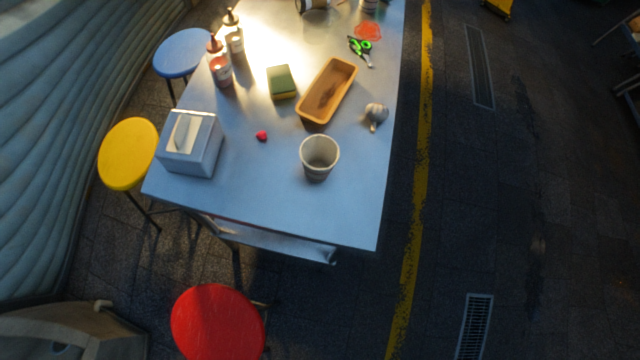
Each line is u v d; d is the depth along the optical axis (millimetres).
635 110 2284
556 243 1744
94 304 1183
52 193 1197
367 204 701
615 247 1773
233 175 698
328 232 669
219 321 838
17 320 847
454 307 1553
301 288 1537
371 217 690
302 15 918
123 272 1441
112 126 1725
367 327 1486
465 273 1632
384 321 1504
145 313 1374
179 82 1943
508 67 2323
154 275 1468
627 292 1636
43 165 1114
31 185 1068
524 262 1678
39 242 1148
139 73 1886
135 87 1889
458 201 1794
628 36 2466
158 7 1789
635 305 1604
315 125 765
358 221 684
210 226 1072
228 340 818
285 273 1558
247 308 862
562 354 1436
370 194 710
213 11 2248
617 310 1577
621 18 3283
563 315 1541
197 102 763
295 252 1194
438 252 1667
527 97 2215
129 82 1813
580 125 2221
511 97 2181
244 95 781
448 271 1630
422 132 1948
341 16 931
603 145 2183
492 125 2042
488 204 1806
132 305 1376
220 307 854
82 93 1303
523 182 1894
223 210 665
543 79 2360
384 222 1708
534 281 1632
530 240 1738
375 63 861
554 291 1608
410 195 1781
